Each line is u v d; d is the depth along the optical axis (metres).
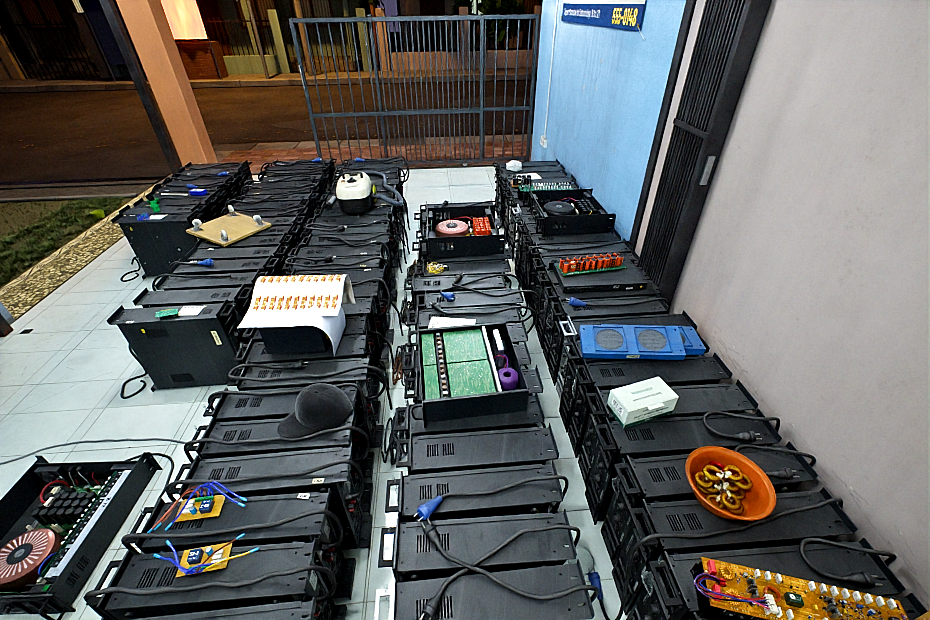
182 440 2.116
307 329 1.816
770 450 1.454
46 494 1.781
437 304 2.143
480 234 2.721
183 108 4.651
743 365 1.792
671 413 1.600
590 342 1.864
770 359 1.642
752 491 1.317
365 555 1.666
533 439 1.519
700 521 1.275
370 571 1.619
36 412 2.275
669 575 1.150
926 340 1.106
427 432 1.556
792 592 1.051
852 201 1.282
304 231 2.912
